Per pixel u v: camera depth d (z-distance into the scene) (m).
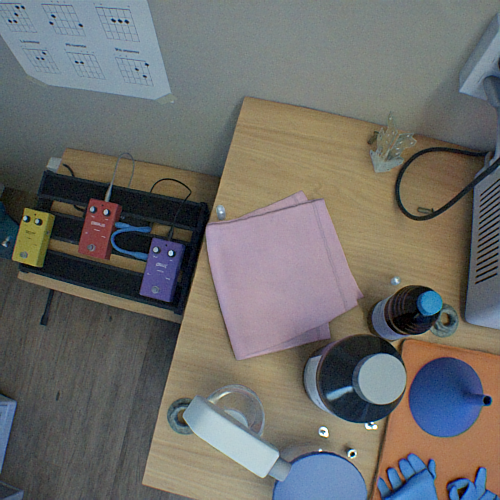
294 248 0.607
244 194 0.640
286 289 0.590
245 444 0.312
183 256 0.912
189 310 0.589
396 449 0.531
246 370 0.566
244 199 0.637
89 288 0.912
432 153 0.664
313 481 0.416
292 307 0.582
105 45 0.631
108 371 1.325
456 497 0.499
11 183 1.460
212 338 0.578
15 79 0.774
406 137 0.553
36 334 1.355
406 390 0.555
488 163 0.539
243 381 0.562
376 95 0.614
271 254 0.604
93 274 0.914
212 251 0.589
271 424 0.545
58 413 1.280
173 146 0.926
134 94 0.755
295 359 0.571
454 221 0.630
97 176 1.020
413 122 0.652
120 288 0.908
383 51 0.525
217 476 0.524
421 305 0.427
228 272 0.586
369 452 0.533
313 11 0.491
